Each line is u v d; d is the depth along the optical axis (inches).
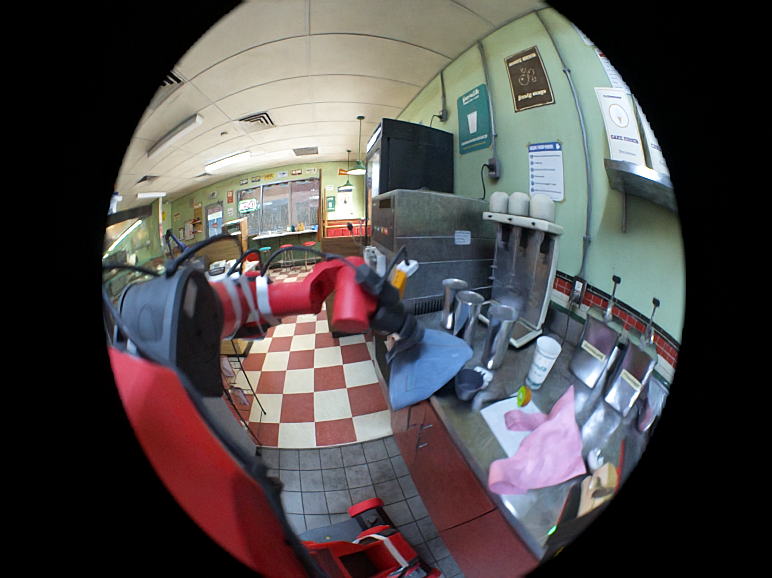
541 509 4.17
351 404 53.60
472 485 11.13
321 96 60.50
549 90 15.60
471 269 37.72
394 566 4.72
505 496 6.96
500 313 22.09
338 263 14.01
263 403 46.41
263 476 2.22
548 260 22.71
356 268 11.85
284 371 62.42
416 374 20.31
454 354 19.69
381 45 32.40
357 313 12.12
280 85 42.45
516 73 20.49
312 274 13.84
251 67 23.98
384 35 27.56
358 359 74.12
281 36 17.24
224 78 20.23
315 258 193.91
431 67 43.28
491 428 13.57
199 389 3.16
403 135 45.60
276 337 81.52
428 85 55.19
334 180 189.23
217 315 5.77
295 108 64.97
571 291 22.41
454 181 54.65
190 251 4.14
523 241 26.77
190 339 3.32
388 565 4.88
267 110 56.96
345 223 203.86
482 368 19.61
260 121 66.39
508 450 10.87
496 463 9.44
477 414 15.43
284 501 20.42
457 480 13.60
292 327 91.28
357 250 77.42
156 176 36.65
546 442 9.01
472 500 10.52
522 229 26.63
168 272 2.95
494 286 35.39
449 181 54.15
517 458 9.30
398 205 29.17
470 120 40.82
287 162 155.98
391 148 45.90
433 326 31.26
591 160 14.23
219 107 33.85
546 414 12.78
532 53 13.01
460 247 35.26
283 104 57.59
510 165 33.20
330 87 54.71
